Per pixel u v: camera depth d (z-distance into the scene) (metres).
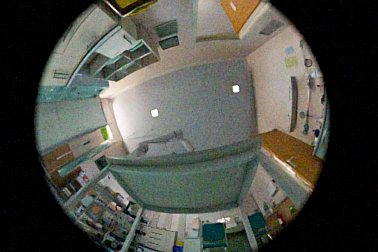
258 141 0.302
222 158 0.332
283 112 1.233
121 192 2.405
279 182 0.128
